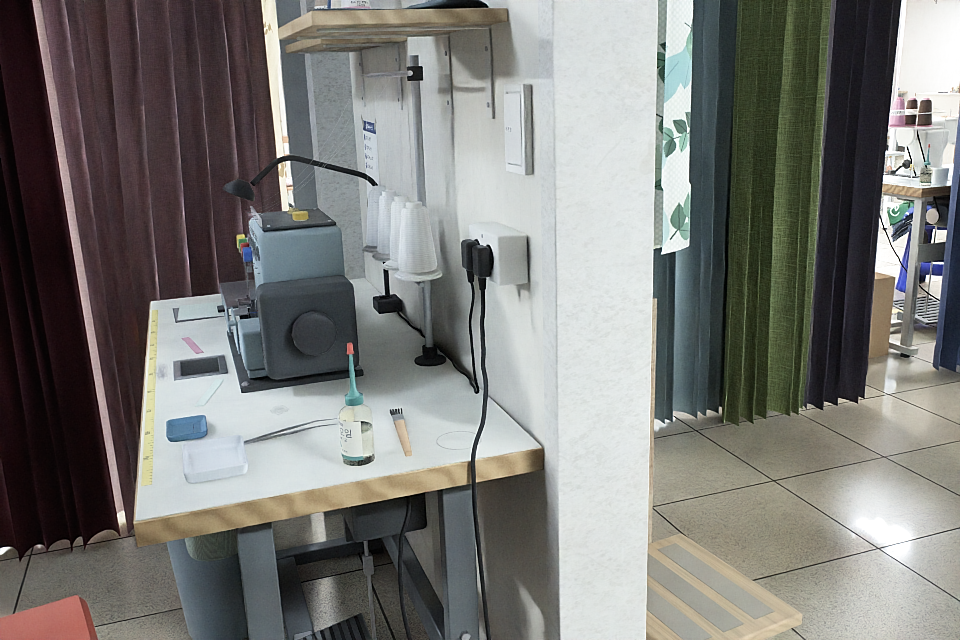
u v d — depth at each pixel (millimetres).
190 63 2310
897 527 2434
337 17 1107
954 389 3429
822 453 2913
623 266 1137
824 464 2833
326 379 1527
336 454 1229
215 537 1640
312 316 1395
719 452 2951
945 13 11269
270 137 2402
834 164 3012
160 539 1076
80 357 2403
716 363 3190
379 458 1210
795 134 2925
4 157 2171
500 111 1254
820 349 3195
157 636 2078
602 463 1204
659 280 3046
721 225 3046
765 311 3054
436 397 1433
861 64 2915
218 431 1327
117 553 2457
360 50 2065
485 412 1201
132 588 2282
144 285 2404
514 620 1488
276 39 2594
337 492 1139
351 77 2225
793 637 1985
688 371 3199
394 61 1792
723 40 2905
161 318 1990
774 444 2996
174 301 2144
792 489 2675
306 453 1236
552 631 1281
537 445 1232
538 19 1061
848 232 3067
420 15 1141
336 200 2296
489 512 1549
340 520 2593
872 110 3015
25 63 2190
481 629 1695
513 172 1203
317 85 2208
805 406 3244
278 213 1607
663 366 3105
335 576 2301
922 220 3649
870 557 2292
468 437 1269
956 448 2911
